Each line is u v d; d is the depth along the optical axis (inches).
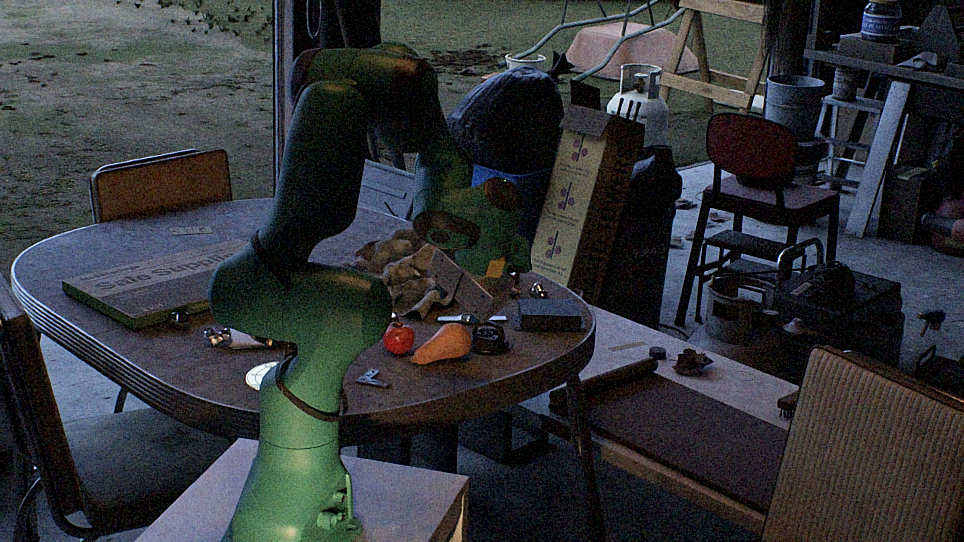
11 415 116.37
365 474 85.45
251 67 347.39
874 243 236.55
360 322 72.84
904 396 95.07
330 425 76.67
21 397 101.99
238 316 74.47
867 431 97.10
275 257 74.17
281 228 74.01
